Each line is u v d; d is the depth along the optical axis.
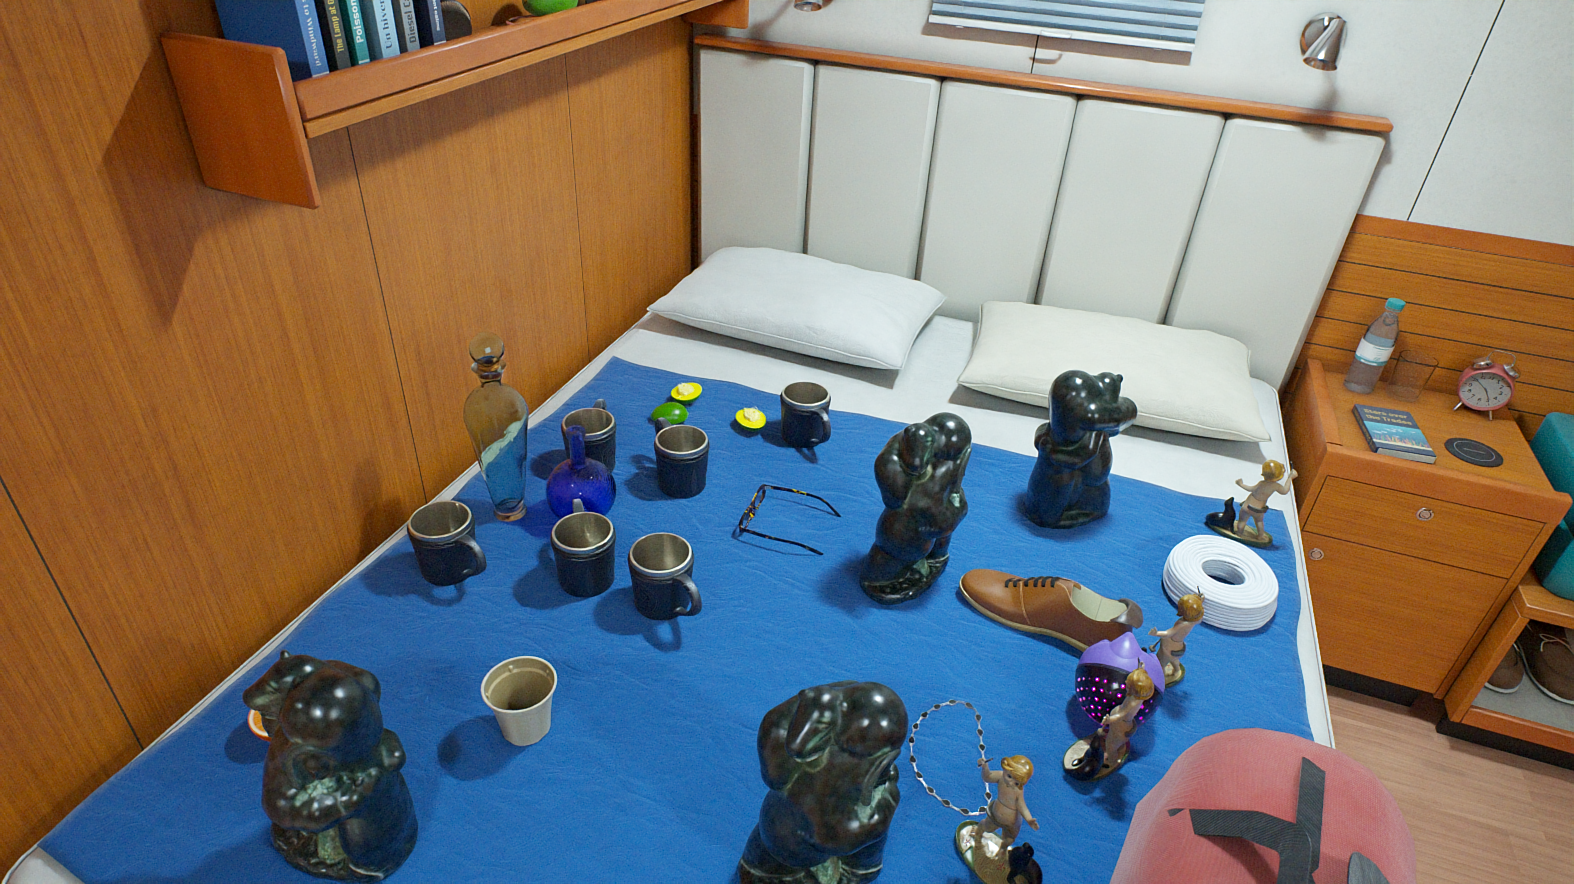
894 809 0.982
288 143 1.055
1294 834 0.803
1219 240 2.053
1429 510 1.831
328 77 1.074
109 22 0.991
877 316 2.057
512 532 1.558
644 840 1.103
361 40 1.143
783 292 2.114
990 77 2.041
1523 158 1.833
